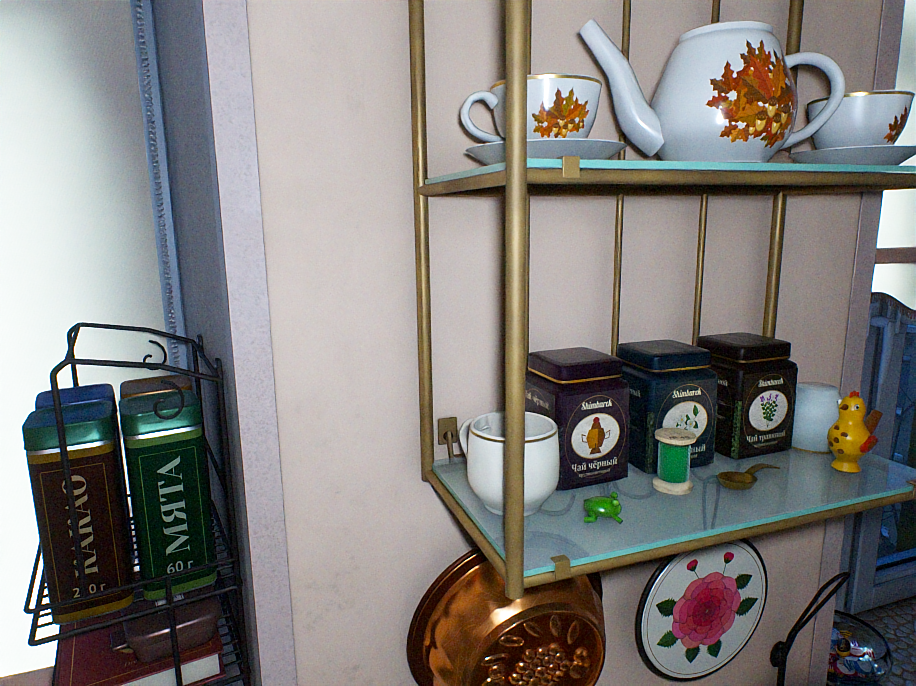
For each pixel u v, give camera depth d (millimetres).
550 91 391
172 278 814
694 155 420
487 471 415
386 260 499
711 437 505
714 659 658
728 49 397
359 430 517
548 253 546
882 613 1394
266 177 458
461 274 522
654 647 625
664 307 597
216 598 585
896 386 1290
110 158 689
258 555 505
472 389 545
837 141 472
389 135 482
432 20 477
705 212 574
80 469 487
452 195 493
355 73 465
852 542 1364
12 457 709
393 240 498
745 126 396
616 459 479
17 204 668
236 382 475
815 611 695
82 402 539
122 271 713
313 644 538
